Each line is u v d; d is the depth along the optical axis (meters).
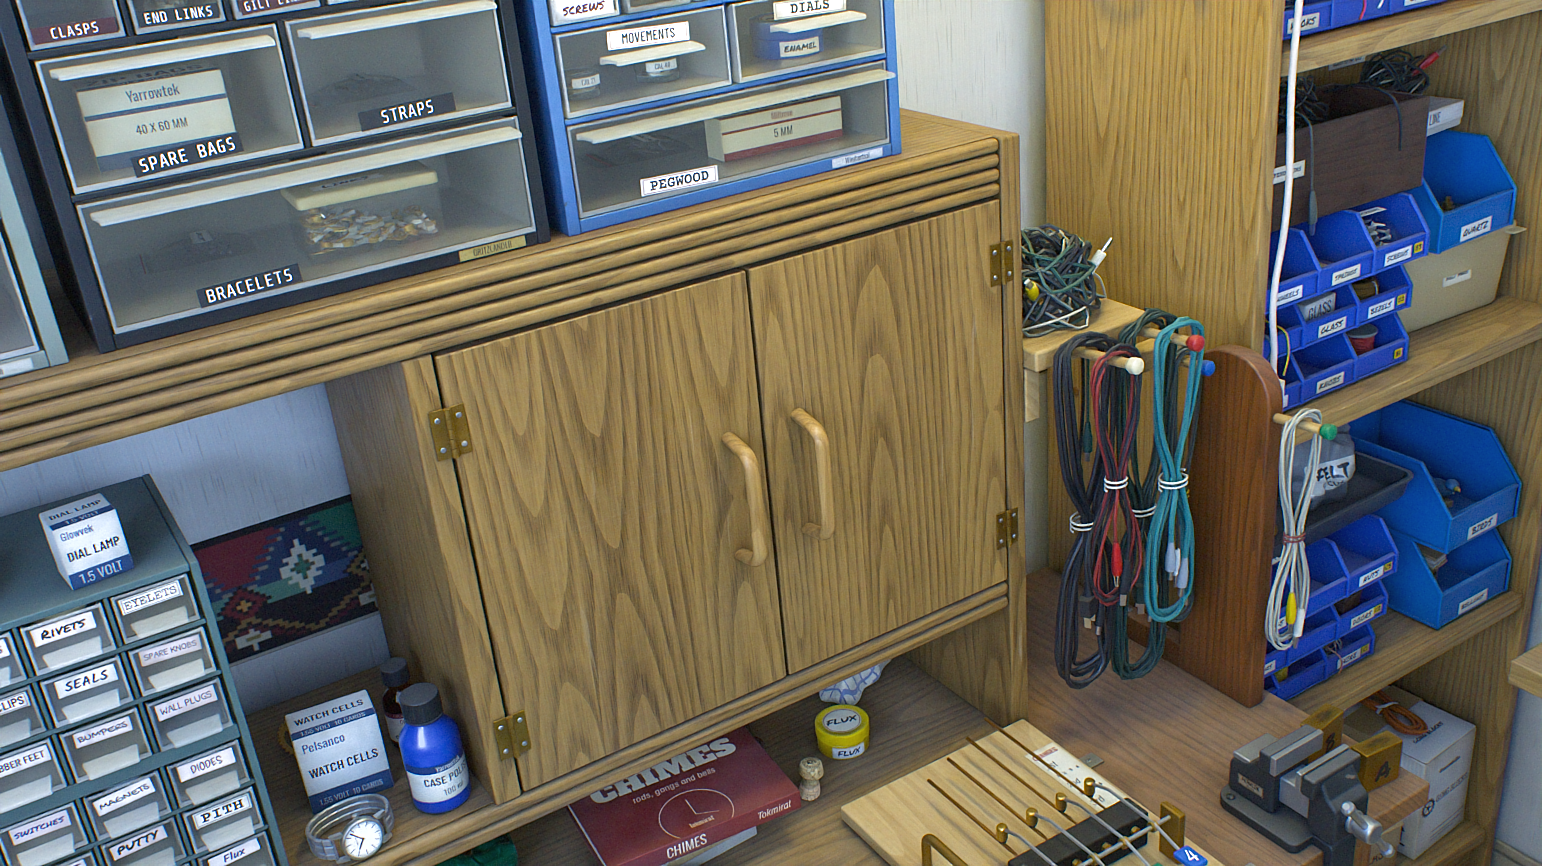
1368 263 1.502
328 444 1.274
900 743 1.458
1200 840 1.320
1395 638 1.819
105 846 1.050
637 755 1.192
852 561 1.255
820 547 1.229
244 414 1.224
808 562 1.227
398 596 1.220
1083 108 1.504
